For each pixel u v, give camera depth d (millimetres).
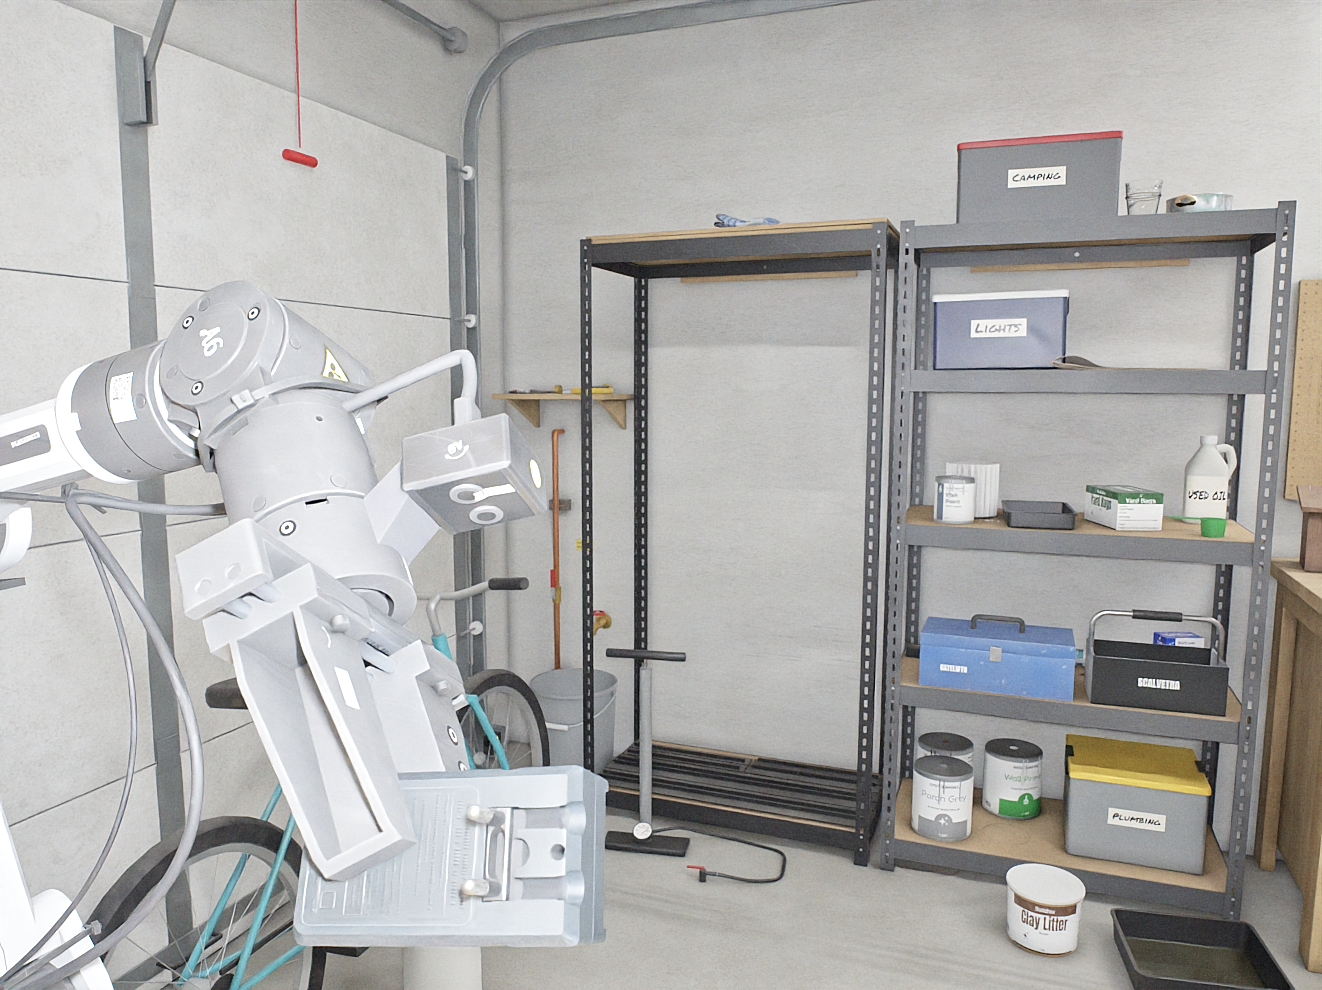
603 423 3401
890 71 2916
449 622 3177
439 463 338
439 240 3022
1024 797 2790
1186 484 2603
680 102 3172
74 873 1922
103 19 1898
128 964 2049
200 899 2231
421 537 360
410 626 2974
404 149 2834
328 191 2536
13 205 1744
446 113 3106
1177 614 2456
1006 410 2897
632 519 3399
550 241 3402
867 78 2943
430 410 3020
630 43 3214
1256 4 2547
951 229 2456
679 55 3156
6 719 1779
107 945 436
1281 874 2660
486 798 279
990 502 2684
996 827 2749
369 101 2745
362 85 2713
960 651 2580
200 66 2127
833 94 2986
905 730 3093
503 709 3629
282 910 2477
